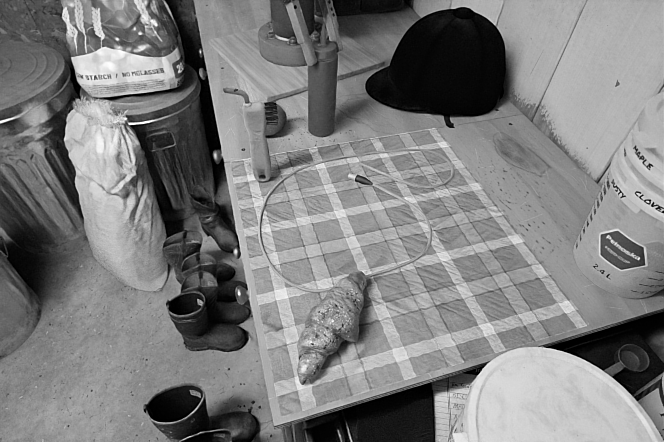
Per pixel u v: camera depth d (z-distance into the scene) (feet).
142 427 4.145
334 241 2.068
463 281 1.929
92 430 4.114
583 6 2.314
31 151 4.492
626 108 2.174
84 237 5.621
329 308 1.638
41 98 4.301
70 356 4.616
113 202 4.465
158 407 3.502
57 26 5.161
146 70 4.512
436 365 1.653
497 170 2.481
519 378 1.428
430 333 1.745
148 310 5.028
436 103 2.757
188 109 5.022
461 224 2.170
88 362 4.576
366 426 1.745
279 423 1.495
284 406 1.532
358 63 3.243
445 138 2.684
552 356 1.483
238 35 3.520
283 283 1.893
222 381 4.475
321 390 1.575
